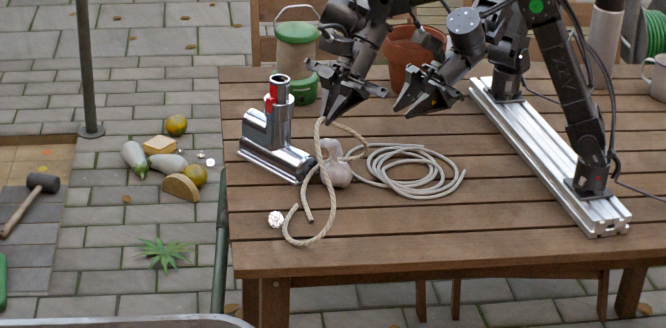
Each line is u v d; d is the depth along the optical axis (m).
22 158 3.217
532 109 1.937
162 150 3.155
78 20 3.073
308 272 1.512
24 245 2.724
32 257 2.669
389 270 1.534
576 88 1.561
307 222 1.613
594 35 2.081
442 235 1.602
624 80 2.189
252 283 2.323
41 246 2.718
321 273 1.517
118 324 1.562
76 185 3.015
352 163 1.789
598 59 1.599
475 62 1.740
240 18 4.283
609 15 2.041
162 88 3.635
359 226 1.611
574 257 1.580
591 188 1.642
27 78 3.655
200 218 2.893
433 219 1.642
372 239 1.581
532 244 1.593
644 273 2.507
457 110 2.001
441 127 1.931
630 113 2.041
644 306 2.624
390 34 2.052
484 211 1.672
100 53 3.888
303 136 1.868
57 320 1.552
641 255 1.602
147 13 4.286
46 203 2.919
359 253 1.545
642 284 2.527
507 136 1.895
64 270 2.635
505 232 1.619
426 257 1.545
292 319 2.517
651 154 1.887
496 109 1.933
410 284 2.674
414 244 1.575
